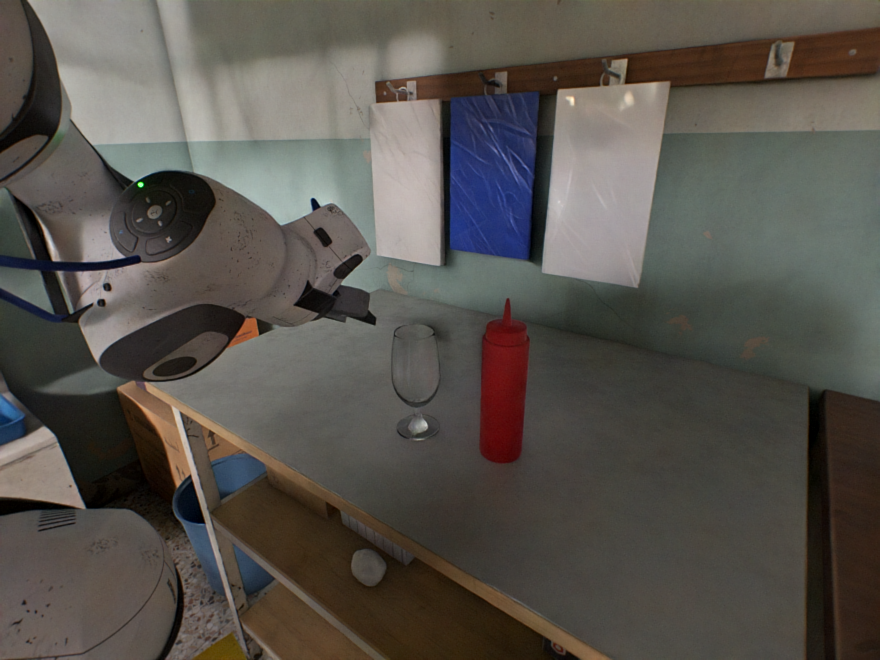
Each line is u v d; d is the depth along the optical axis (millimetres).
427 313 1069
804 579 426
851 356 698
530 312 1001
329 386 772
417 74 970
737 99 676
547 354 861
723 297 773
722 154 708
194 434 860
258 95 1281
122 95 1392
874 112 599
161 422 1361
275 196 1386
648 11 703
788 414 666
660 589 421
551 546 467
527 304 999
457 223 973
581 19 759
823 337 711
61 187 333
